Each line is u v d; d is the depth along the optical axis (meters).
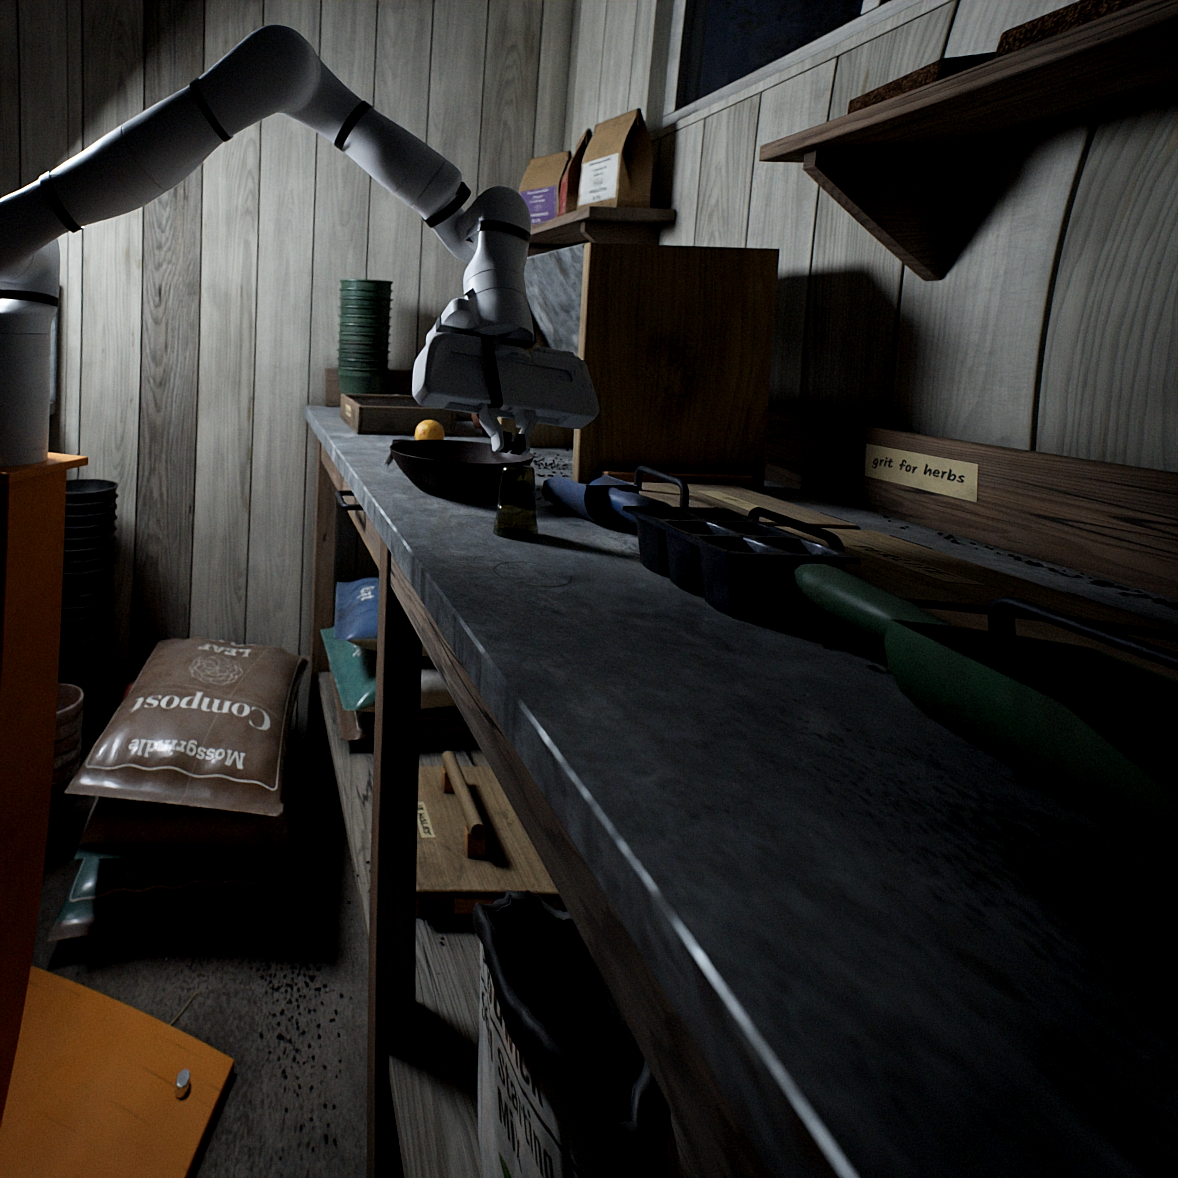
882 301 1.013
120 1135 1.140
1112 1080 0.284
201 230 1.895
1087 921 0.338
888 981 0.286
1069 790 0.377
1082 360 0.830
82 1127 1.152
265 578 1.949
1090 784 0.366
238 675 1.611
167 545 1.914
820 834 0.342
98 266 1.858
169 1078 1.184
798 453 1.082
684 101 1.555
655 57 1.584
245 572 1.942
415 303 1.959
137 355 1.880
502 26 1.947
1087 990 0.310
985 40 0.940
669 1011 0.372
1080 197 0.843
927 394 0.954
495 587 0.603
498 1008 0.784
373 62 1.913
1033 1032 0.288
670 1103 0.383
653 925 0.299
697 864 0.312
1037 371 0.859
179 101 0.890
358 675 1.598
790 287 1.164
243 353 1.911
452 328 0.831
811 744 0.407
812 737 0.413
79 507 1.676
